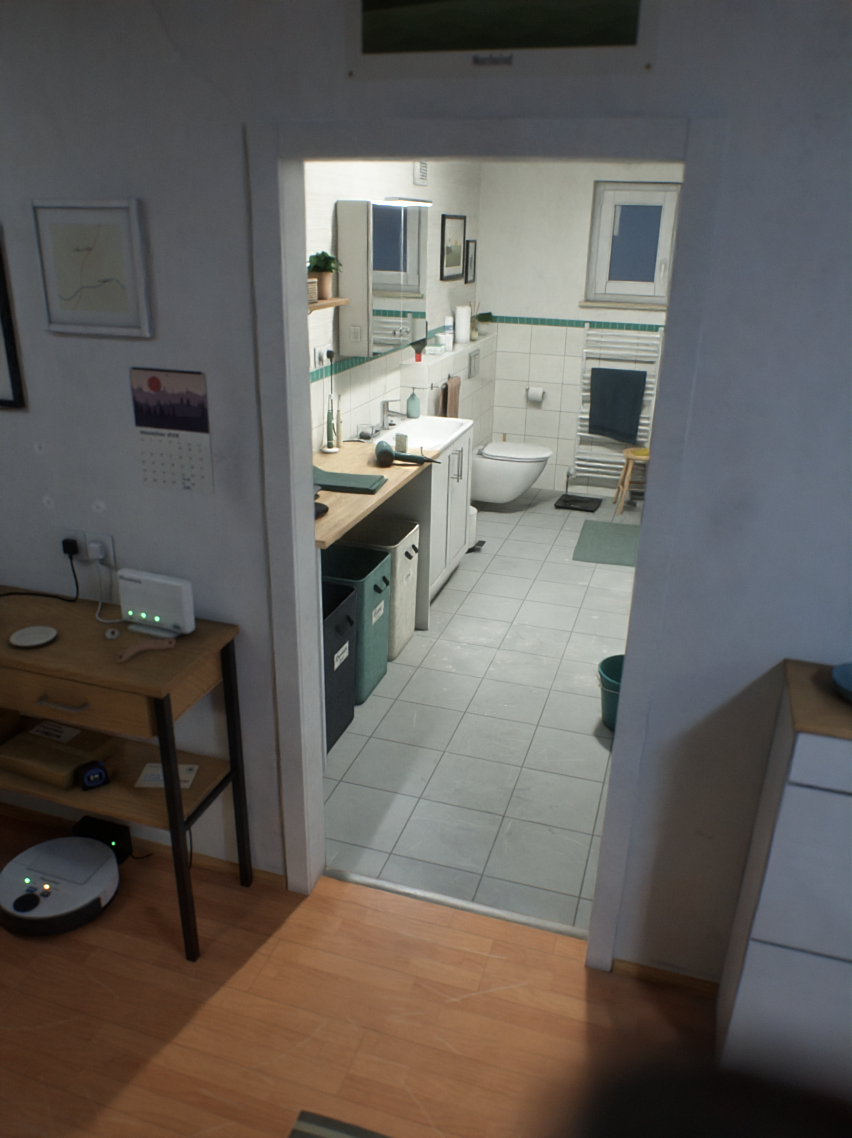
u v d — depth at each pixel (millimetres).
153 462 2133
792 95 1457
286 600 2148
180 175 1844
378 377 4426
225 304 1922
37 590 2418
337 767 3112
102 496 2225
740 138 1505
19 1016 2099
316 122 1701
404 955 2314
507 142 1609
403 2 1587
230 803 2492
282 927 2397
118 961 2269
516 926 2419
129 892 2506
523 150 1605
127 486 2189
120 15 1755
